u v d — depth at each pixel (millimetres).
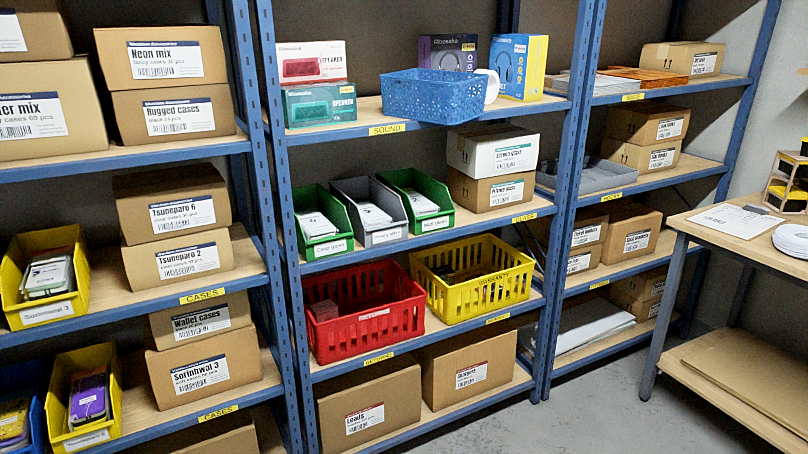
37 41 1049
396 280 2145
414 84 1395
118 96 1154
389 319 1693
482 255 2199
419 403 1934
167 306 1296
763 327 2317
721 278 2447
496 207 1806
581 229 2074
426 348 1966
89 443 1355
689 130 2443
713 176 2383
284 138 1271
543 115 2236
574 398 2264
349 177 1904
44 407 1327
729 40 2205
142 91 1172
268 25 1159
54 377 1440
